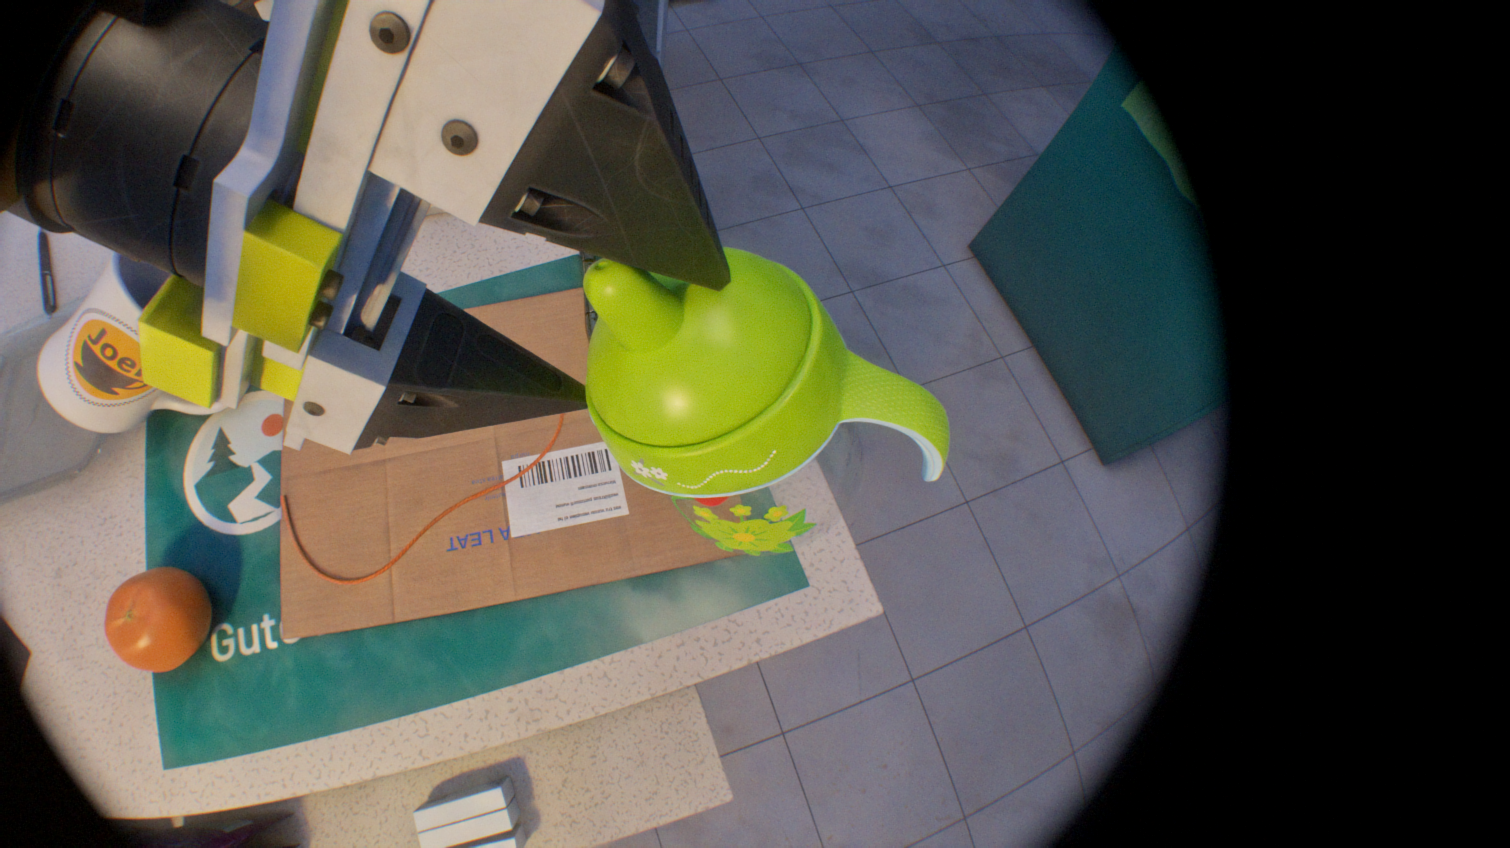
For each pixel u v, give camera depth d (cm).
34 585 34.5
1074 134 105.8
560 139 8.9
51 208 9.1
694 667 31.4
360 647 32.6
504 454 36.5
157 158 8.6
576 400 17.5
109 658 32.5
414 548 34.4
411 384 14.5
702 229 11.6
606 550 33.8
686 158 11.0
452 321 16.4
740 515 17.1
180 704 31.4
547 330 40.0
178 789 29.4
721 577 33.3
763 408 13.8
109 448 38.5
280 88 8.1
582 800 49.6
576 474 35.8
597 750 51.3
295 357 13.2
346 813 49.5
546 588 33.1
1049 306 127.7
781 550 18.7
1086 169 105.9
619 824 48.6
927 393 15.4
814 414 14.2
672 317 13.4
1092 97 97.6
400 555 34.0
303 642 32.8
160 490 37.0
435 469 36.3
